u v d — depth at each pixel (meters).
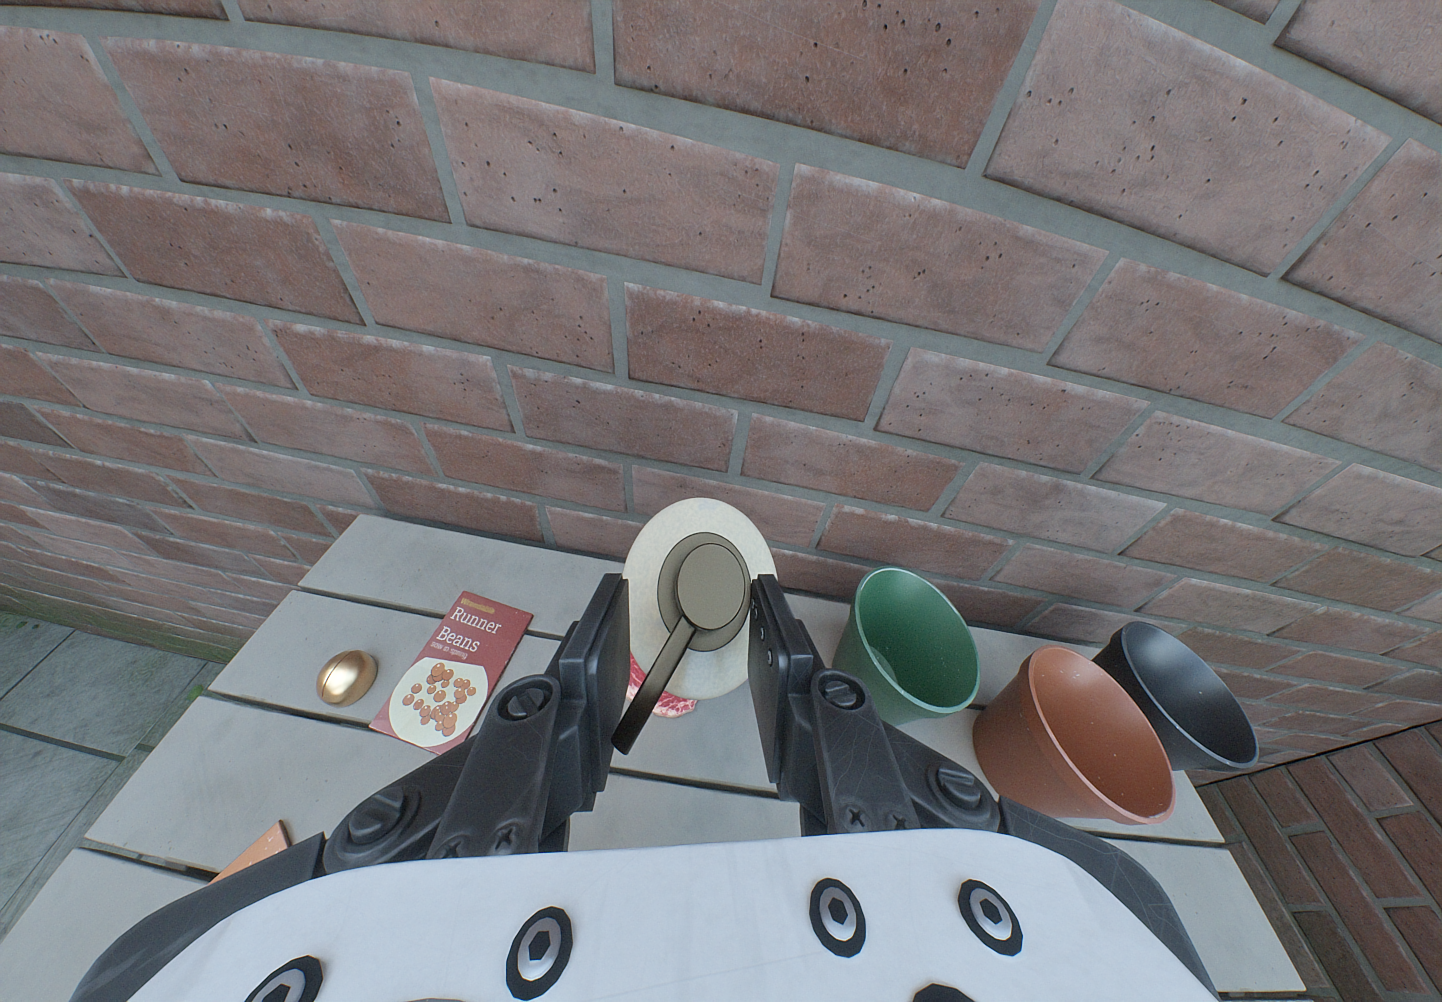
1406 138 0.163
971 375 0.265
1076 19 0.155
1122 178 0.188
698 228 0.223
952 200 0.204
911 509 0.360
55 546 0.582
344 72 0.186
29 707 0.761
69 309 0.284
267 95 0.192
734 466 0.344
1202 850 0.329
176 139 0.206
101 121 0.200
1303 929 0.677
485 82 0.188
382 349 0.290
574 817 0.277
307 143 0.206
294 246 0.243
